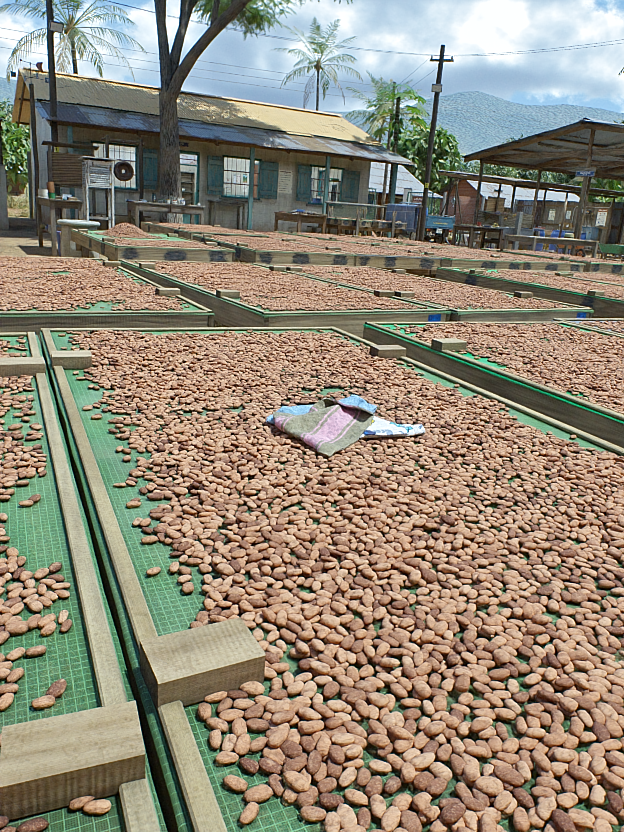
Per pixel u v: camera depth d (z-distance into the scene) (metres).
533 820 0.567
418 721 0.682
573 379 2.144
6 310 2.773
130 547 0.974
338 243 9.276
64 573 0.896
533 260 9.048
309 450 1.395
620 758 0.639
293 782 0.578
